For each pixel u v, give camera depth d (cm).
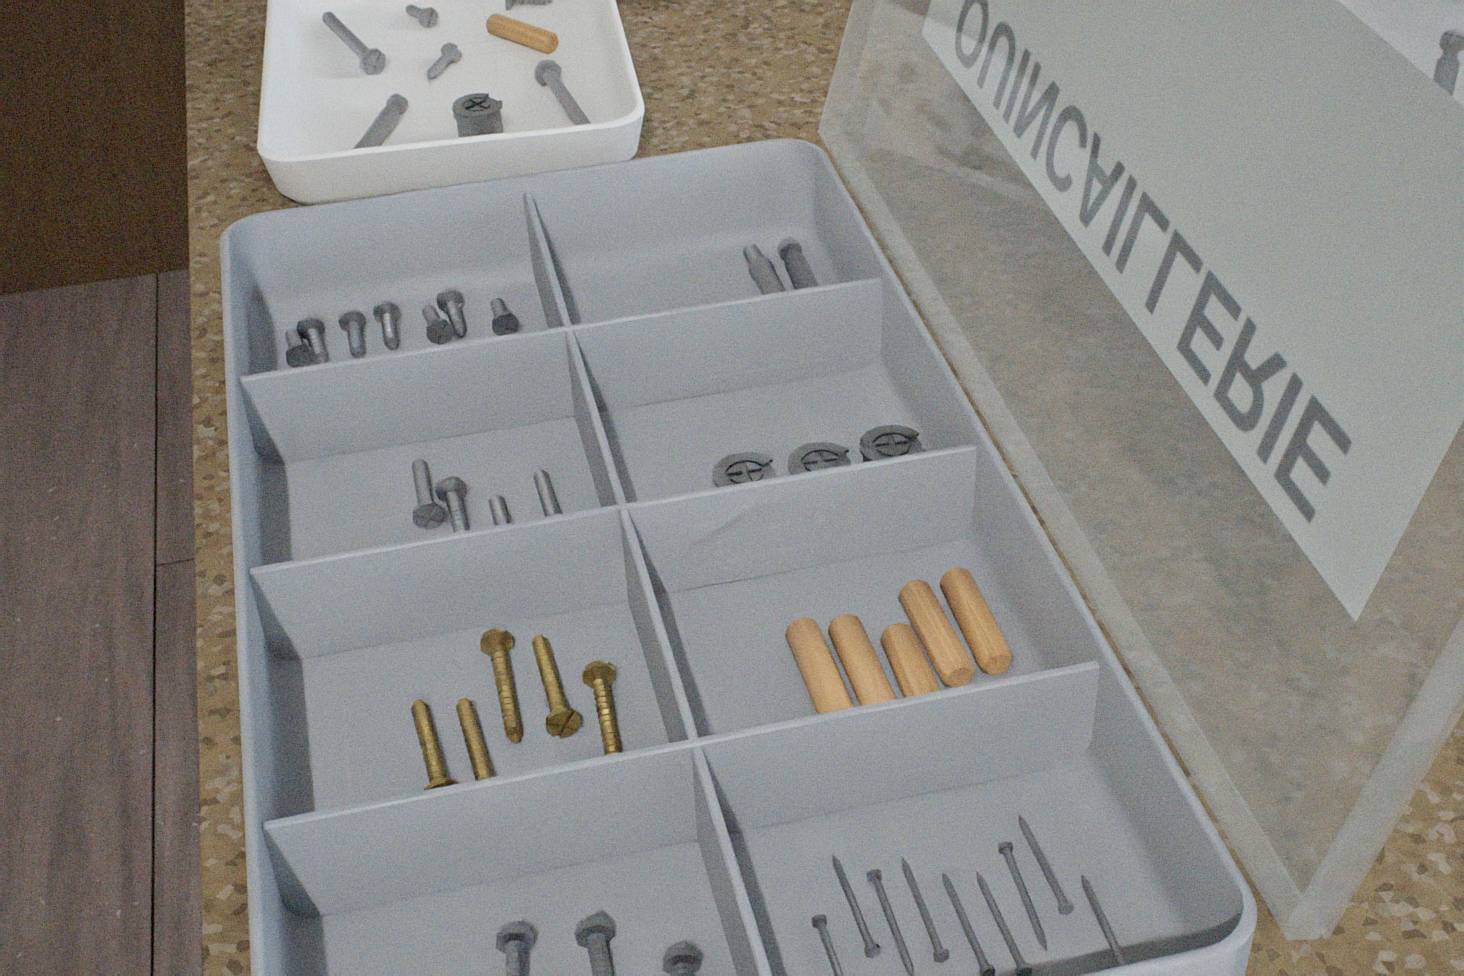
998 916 36.1
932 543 45.0
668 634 42.9
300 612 41.8
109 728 148.6
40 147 193.2
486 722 40.9
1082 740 39.0
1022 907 36.5
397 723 41.0
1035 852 37.3
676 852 37.9
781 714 40.8
